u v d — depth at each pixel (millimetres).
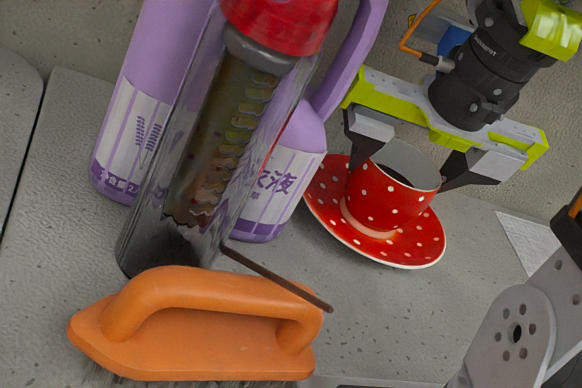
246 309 441
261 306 443
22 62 671
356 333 584
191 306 427
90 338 428
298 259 624
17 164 567
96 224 553
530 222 857
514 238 812
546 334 397
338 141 784
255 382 479
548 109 785
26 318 465
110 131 547
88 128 638
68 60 695
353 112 604
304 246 641
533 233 839
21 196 543
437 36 636
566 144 817
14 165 565
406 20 639
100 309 447
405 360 585
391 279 659
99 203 572
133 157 550
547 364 396
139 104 525
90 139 628
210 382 487
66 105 650
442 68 570
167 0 481
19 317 464
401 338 603
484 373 435
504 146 629
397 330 609
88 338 428
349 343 572
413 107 600
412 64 733
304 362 485
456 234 768
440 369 595
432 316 644
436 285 682
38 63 694
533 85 764
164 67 506
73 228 540
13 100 624
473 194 850
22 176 563
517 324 425
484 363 437
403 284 661
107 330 431
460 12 703
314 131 552
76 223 545
